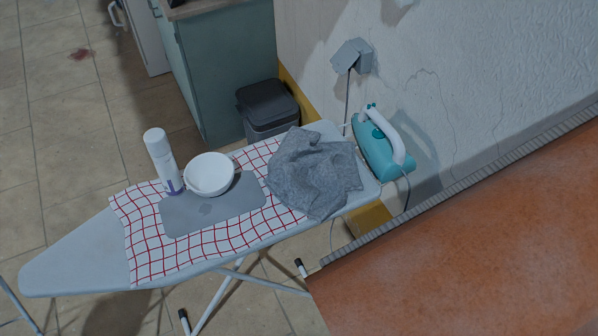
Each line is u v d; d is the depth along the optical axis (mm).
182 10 1899
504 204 389
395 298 359
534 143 464
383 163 1280
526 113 902
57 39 3262
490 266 356
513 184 403
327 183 1256
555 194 379
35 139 2632
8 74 3020
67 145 2597
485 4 900
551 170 399
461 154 1154
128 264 1148
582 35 729
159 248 1175
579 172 387
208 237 1193
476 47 967
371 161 1330
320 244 2160
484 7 905
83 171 2472
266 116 2114
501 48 903
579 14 721
